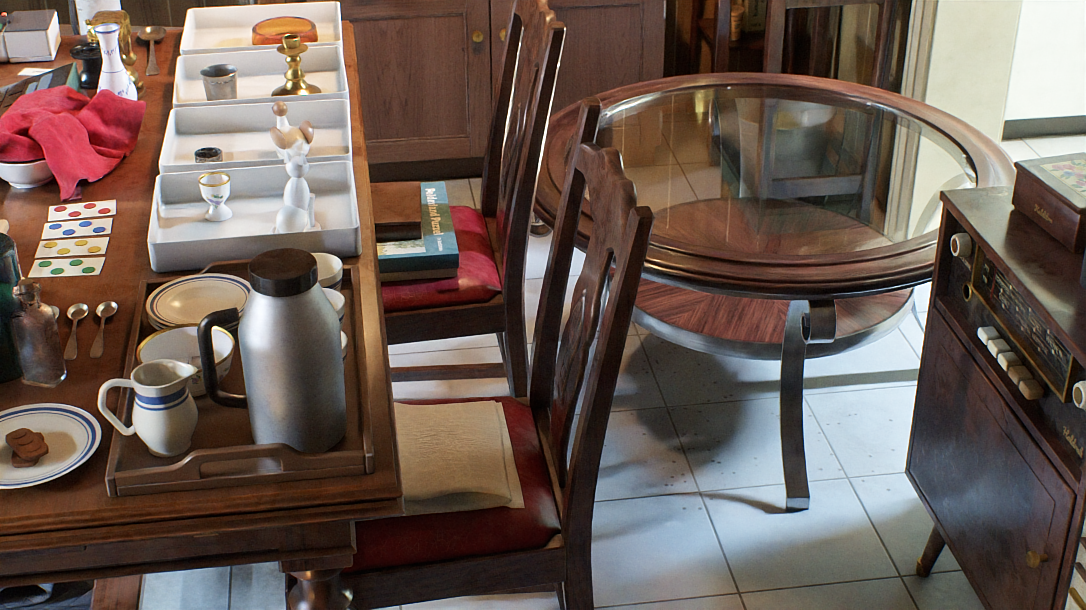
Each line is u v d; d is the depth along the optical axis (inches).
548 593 106.49
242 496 66.63
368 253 86.31
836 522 113.29
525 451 89.50
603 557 109.88
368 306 81.04
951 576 107.87
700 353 134.29
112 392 73.83
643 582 107.46
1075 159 90.98
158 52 114.83
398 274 106.62
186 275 84.14
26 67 112.21
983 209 92.15
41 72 111.20
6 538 65.90
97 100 97.87
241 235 88.09
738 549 110.60
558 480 88.30
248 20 118.70
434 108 160.11
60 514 65.69
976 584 94.27
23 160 92.65
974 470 93.06
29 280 72.20
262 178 92.33
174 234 88.24
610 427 124.32
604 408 78.98
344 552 71.58
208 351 67.05
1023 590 87.32
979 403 91.52
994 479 90.18
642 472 118.89
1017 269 85.49
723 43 161.50
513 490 85.45
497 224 113.38
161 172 92.56
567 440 87.00
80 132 95.42
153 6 166.84
